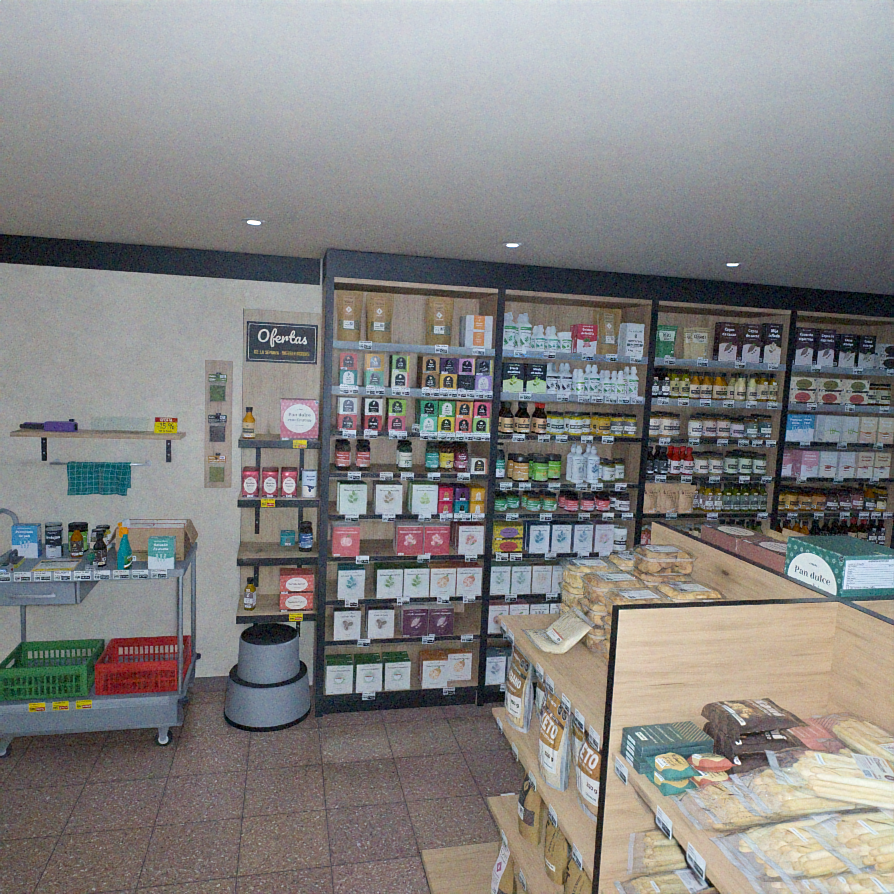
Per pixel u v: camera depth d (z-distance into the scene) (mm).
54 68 1304
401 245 3009
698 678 1400
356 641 3404
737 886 1021
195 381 3432
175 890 2254
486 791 2861
